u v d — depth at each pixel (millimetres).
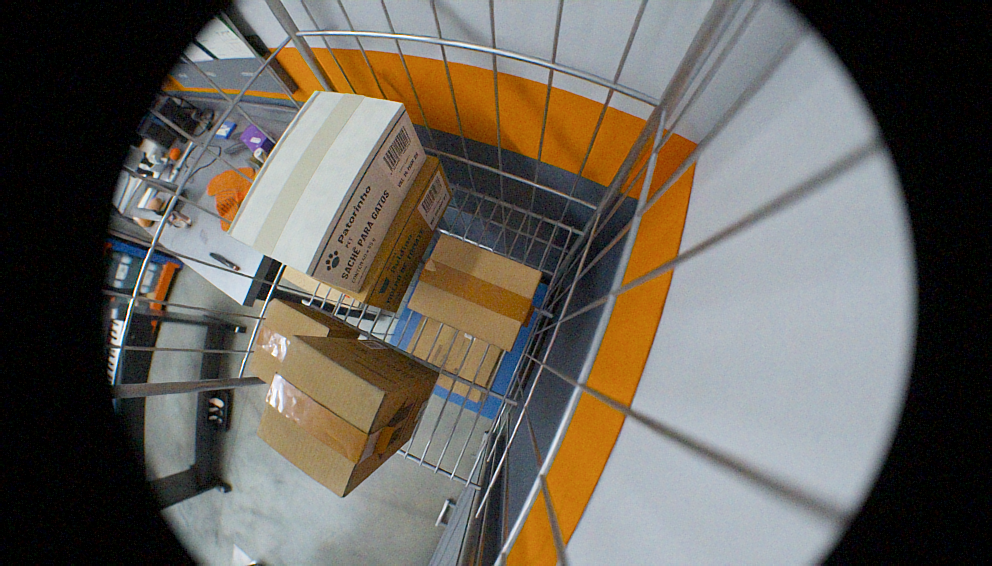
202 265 656
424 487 1377
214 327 1369
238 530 1285
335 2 309
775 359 137
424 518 1345
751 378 151
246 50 411
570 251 844
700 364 211
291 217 358
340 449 328
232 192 685
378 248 501
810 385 106
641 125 385
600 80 292
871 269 86
